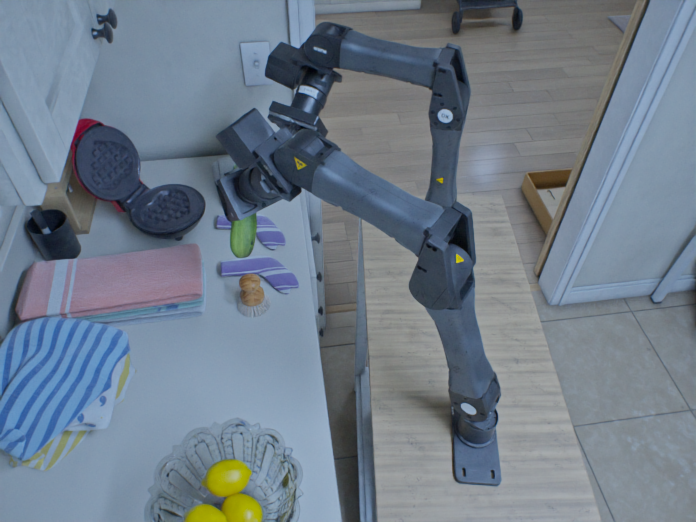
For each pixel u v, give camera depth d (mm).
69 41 801
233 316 1201
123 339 1068
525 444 985
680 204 2044
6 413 938
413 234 712
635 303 2403
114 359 1040
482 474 939
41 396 971
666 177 1930
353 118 3310
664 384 2141
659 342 2270
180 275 1161
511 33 4055
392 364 1091
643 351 2240
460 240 773
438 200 1158
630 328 2315
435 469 954
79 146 1239
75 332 1049
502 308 1186
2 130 606
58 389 989
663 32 1533
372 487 1719
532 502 919
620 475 1904
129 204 1345
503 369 1087
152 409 1054
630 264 2271
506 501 919
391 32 4044
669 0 1498
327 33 990
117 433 1022
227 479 841
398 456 968
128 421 1038
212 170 1531
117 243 1342
